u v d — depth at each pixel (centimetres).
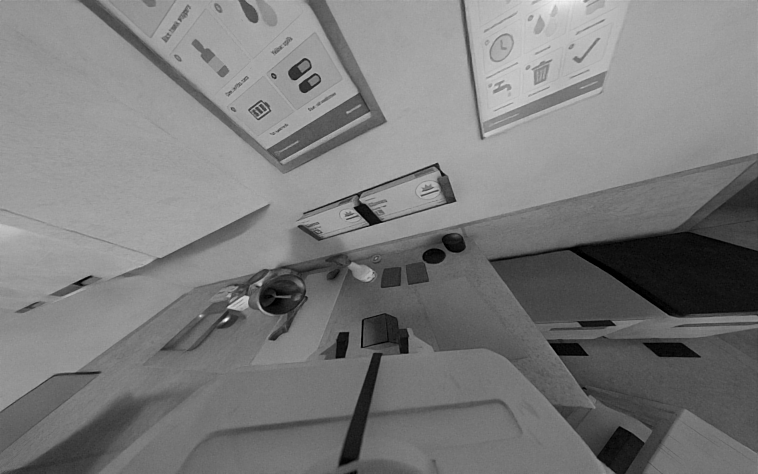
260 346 56.7
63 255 24.6
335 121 33.3
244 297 80.5
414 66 27.1
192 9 23.0
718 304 38.4
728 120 31.6
